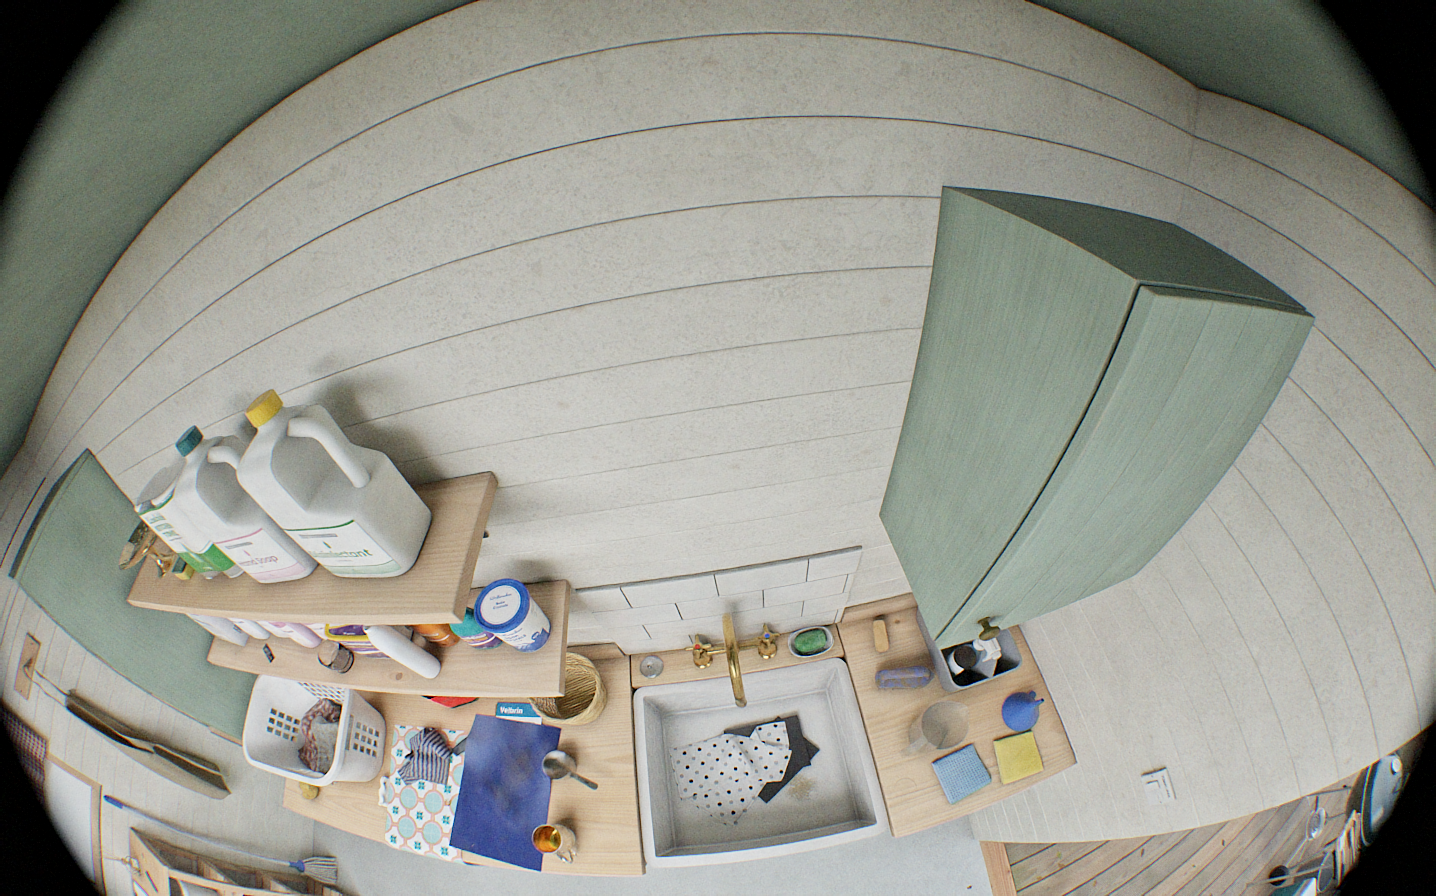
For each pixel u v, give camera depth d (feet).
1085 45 0.829
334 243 1.158
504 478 2.135
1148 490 1.248
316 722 2.835
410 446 1.897
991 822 3.651
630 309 1.600
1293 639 0.827
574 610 3.211
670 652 3.861
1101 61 0.862
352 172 1.002
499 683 2.314
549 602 2.729
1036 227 0.953
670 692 3.605
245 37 0.253
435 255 1.307
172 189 0.640
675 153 1.213
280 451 1.159
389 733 3.180
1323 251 0.517
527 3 0.767
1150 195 1.280
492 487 2.055
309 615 1.476
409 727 3.251
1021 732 2.803
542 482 2.192
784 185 1.326
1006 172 1.288
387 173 1.049
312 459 1.322
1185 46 0.475
